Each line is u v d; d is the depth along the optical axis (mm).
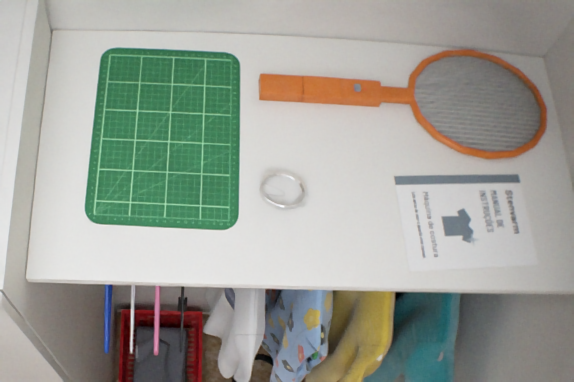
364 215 1004
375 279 972
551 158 1037
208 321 1688
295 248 987
